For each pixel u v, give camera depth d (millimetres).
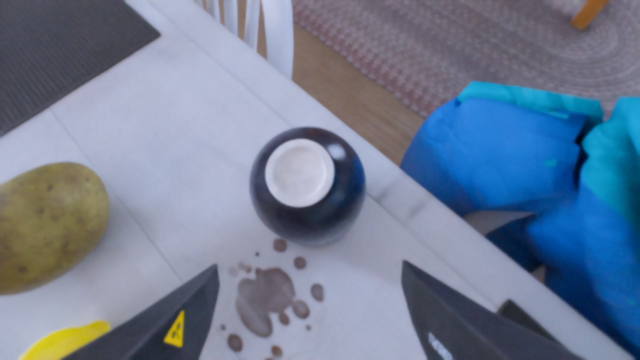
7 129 301
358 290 235
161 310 88
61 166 225
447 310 88
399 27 1369
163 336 83
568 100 223
